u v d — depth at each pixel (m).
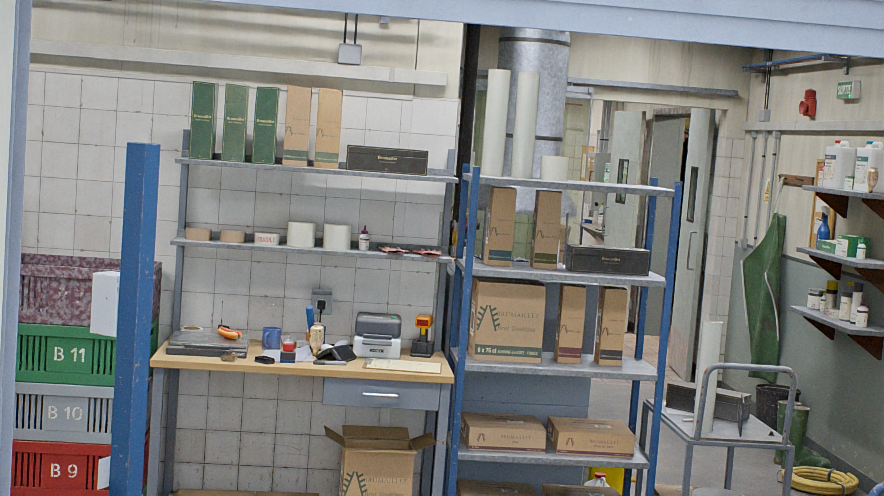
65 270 4.927
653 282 5.151
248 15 5.316
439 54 5.401
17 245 2.070
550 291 5.709
